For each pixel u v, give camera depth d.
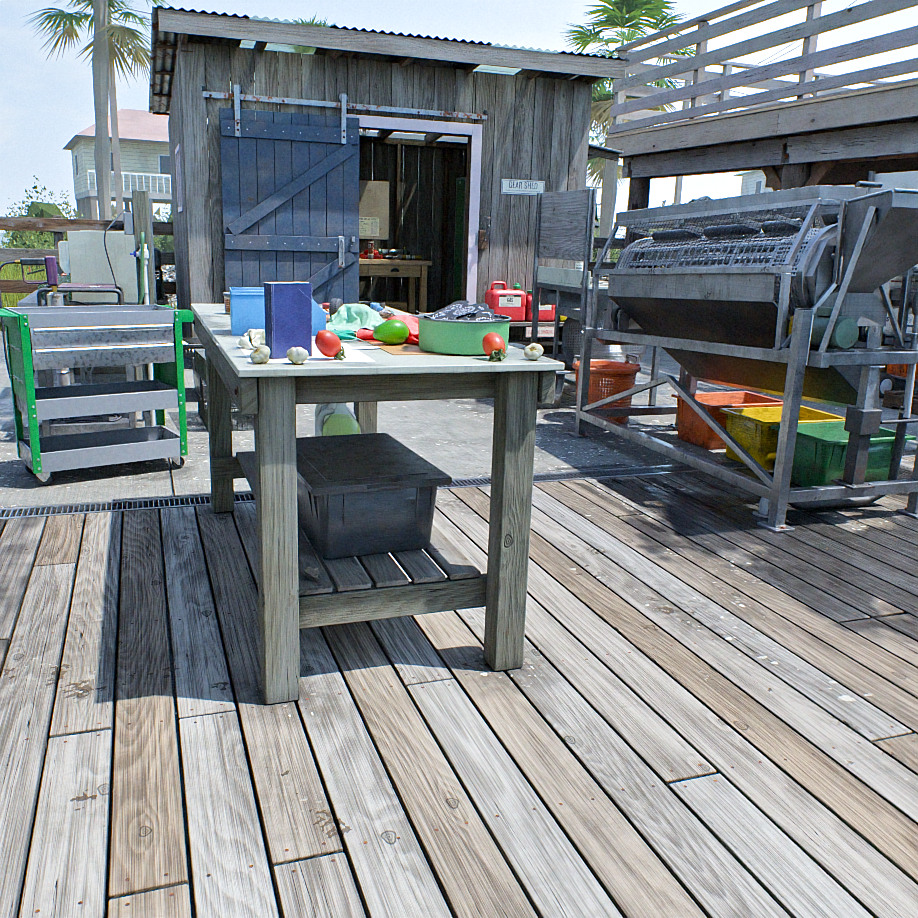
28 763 1.929
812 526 3.754
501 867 1.658
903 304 3.882
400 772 1.941
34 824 1.738
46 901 1.538
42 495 3.833
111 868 1.622
